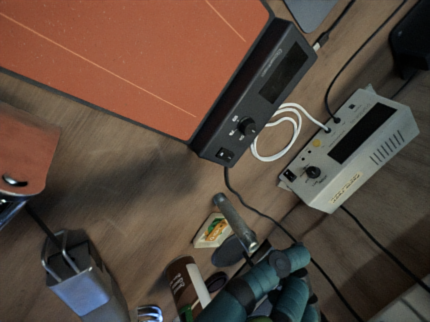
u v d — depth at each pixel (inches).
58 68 7.62
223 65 10.03
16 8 6.64
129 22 7.74
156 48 8.49
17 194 4.67
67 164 9.87
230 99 10.54
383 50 14.88
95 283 11.12
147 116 9.76
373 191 18.72
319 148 16.12
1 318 13.08
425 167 17.34
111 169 10.89
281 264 6.97
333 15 11.74
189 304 15.46
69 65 7.69
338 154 15.20
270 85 10.54
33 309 13.76
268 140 14.85
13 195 4.65
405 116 14.11
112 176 11.13
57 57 7.47
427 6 14.08
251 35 9.87
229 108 10.44
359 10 12.31
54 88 7.93
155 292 18.98
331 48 12.87
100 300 11.99
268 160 15.51
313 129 16.36
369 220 18.39
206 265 20.52
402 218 17.30
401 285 16.55
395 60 15.90
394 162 18.43
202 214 16.11
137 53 8.31
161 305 20.63
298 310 6.49
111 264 14.66
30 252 11.55
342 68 14.03
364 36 13.49
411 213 17.10
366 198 18.87
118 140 10.23
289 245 21.61
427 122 18.00
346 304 14.46
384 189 18.34
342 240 19.12
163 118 10.14
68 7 6.99
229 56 9.93
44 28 7.02
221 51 9.65
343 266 18.67
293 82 11.11
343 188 16.34
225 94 10.87
